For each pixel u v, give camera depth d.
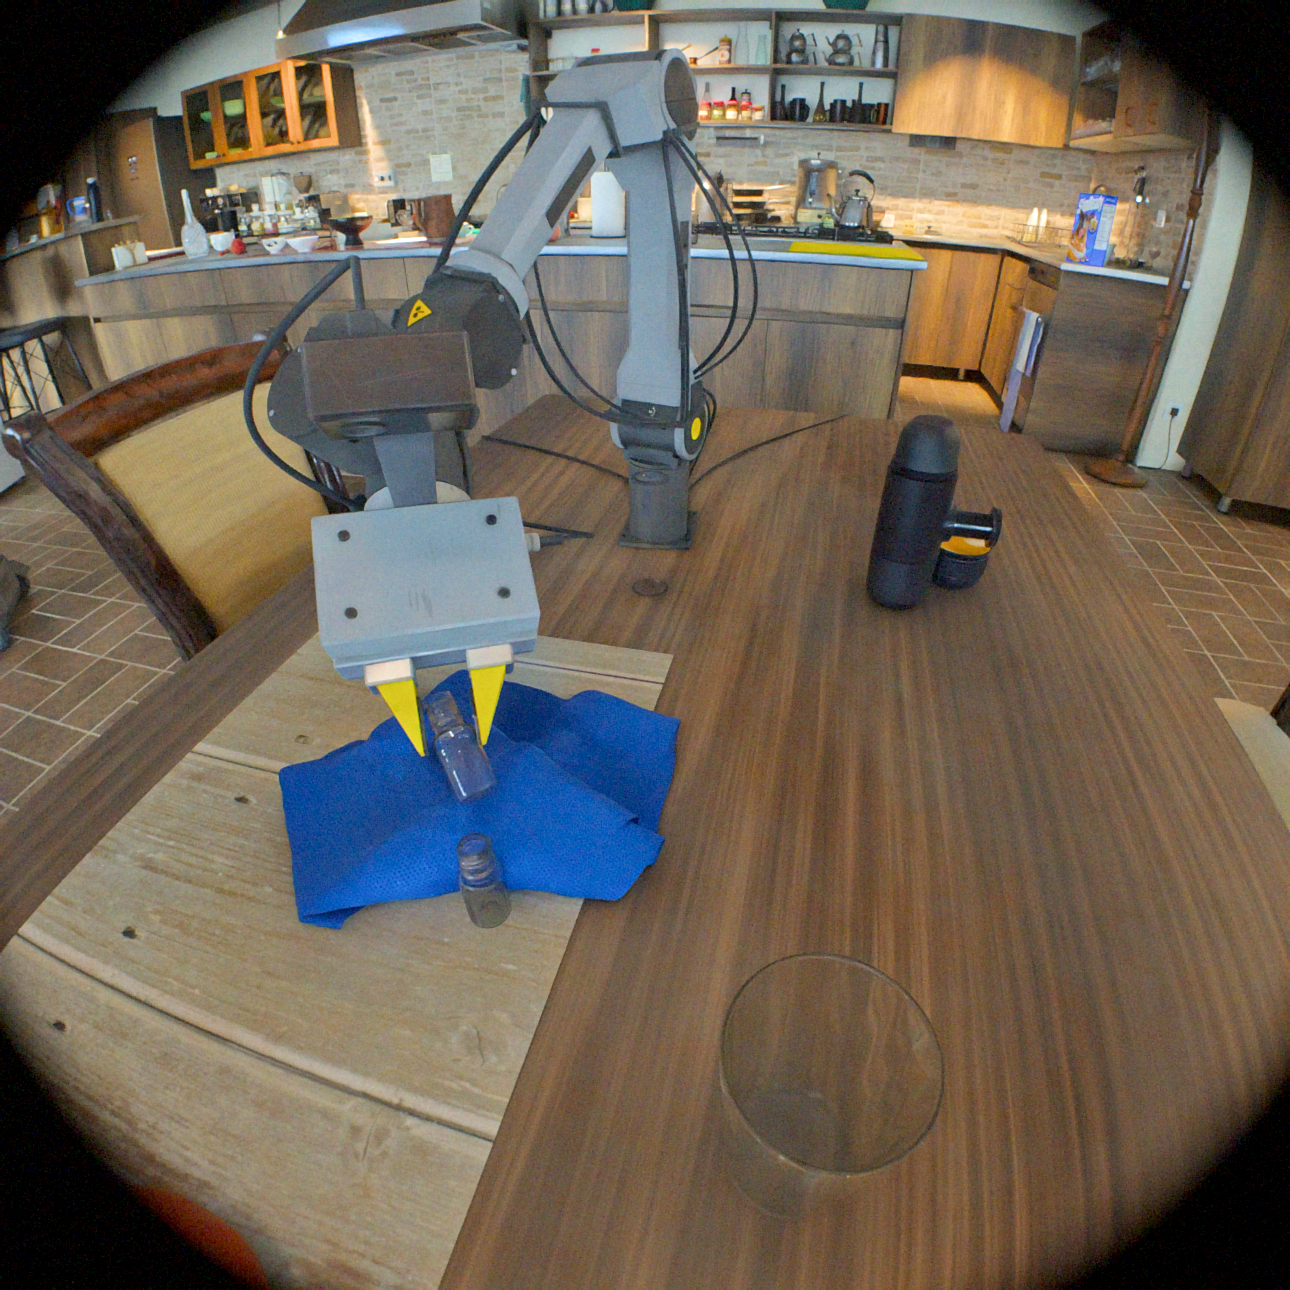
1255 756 0.834
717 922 0.356
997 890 0.370
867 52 3.853
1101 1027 0.301
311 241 2.501
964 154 4.076
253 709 0.491
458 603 0.335
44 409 3.349
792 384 2.370
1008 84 3.532
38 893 0.348
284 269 2.527
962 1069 0.289
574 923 0.353
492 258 0.381
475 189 0.415
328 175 5.030
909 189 4.277
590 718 0.461
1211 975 0.318
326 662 0.540
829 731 0.480
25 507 2.738
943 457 0.526
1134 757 0.456
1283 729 0.893
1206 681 1.740
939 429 0.521
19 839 0.379
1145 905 0.357
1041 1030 0.302
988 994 0.319
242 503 0.878
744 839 0.401
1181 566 2.299
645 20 3.784
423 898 0.355
